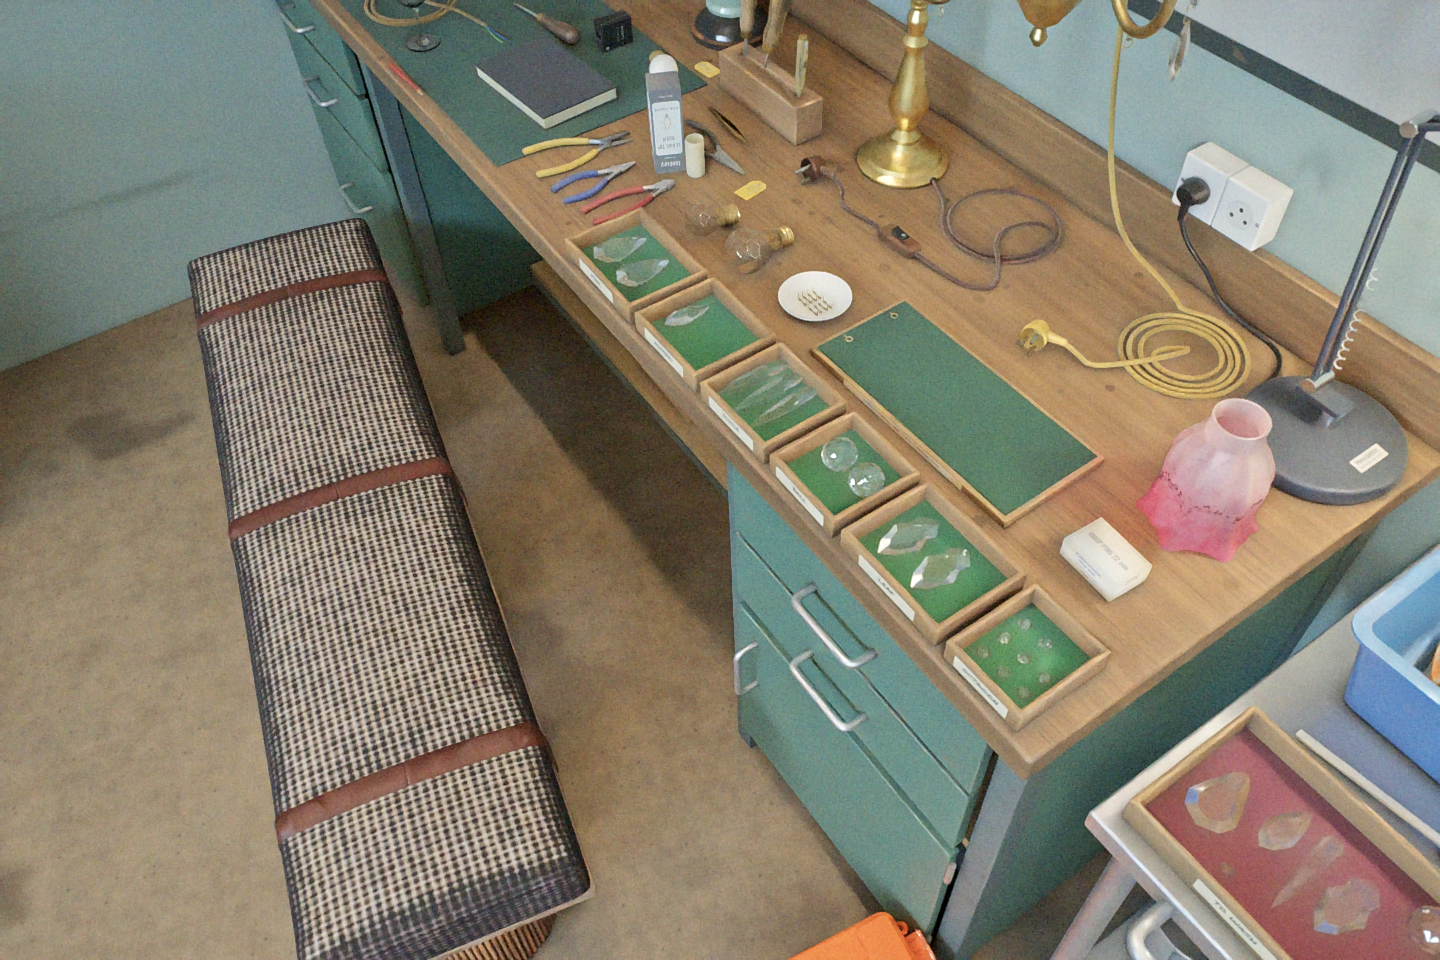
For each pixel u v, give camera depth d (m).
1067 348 1.335
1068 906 1.798
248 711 2.057
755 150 1.637
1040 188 1.562
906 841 1.461
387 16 1.908
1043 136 1.524
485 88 1.756
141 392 2.594
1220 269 1.375
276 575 1.686
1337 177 1.212
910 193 1.562
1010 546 1.171
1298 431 1.224
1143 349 1.353
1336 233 1.243
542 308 2.748
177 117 2.514
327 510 1.762
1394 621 1.065
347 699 1.540
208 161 2.616
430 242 2.408
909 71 1.484
